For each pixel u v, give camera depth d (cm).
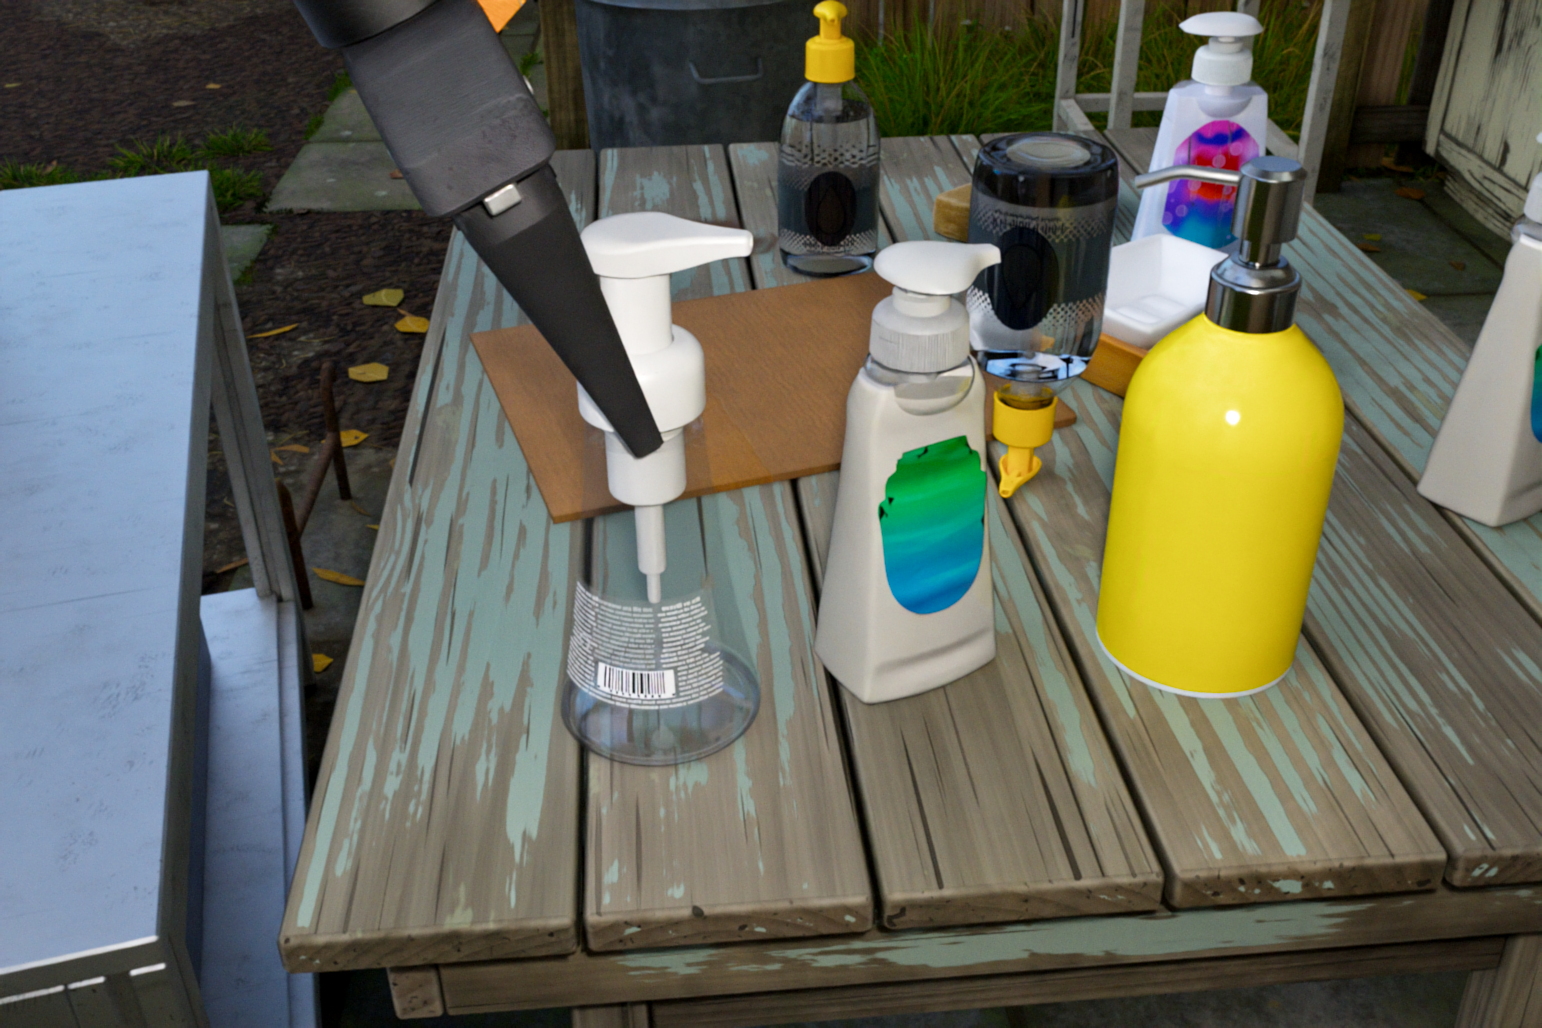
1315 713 57.9
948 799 54.0
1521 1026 65.2
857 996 61.6
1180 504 54.9
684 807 53.8
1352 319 88.5
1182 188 88.4
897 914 50.5
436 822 53.3
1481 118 278.8
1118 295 85.1
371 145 340.9
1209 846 51.9
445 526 70.1
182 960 65.3
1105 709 58.4
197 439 101.8
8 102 373.8
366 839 52.6
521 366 83.5
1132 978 62.5
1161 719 57.7
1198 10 366.7
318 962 49.3
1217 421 53.0
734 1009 61.4
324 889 50.6
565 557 67.8
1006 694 59.1
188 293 117.1
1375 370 82.8
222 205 309.3
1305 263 95.8
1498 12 271.5
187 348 108.6
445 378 83.3
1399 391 80.6
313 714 168.4
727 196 107.5
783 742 56.8
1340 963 63.1
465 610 64.4
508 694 59.4
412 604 64.8
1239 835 52.3
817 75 89.4
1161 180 53.3
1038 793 54.2
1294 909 56.5
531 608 64.4
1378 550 67.5
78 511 89.5
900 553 55.8
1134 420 55.7
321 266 280.8
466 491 72.8
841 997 61.6
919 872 51.0
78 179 323.2
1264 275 52.4
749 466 73.7
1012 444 71.3
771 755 56.2
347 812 53.8
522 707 58.7
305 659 167.7
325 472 194.1
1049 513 70.5
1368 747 56.1
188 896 117.9
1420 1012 131.9
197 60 405.2
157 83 386.7
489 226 41.1
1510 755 55.7
